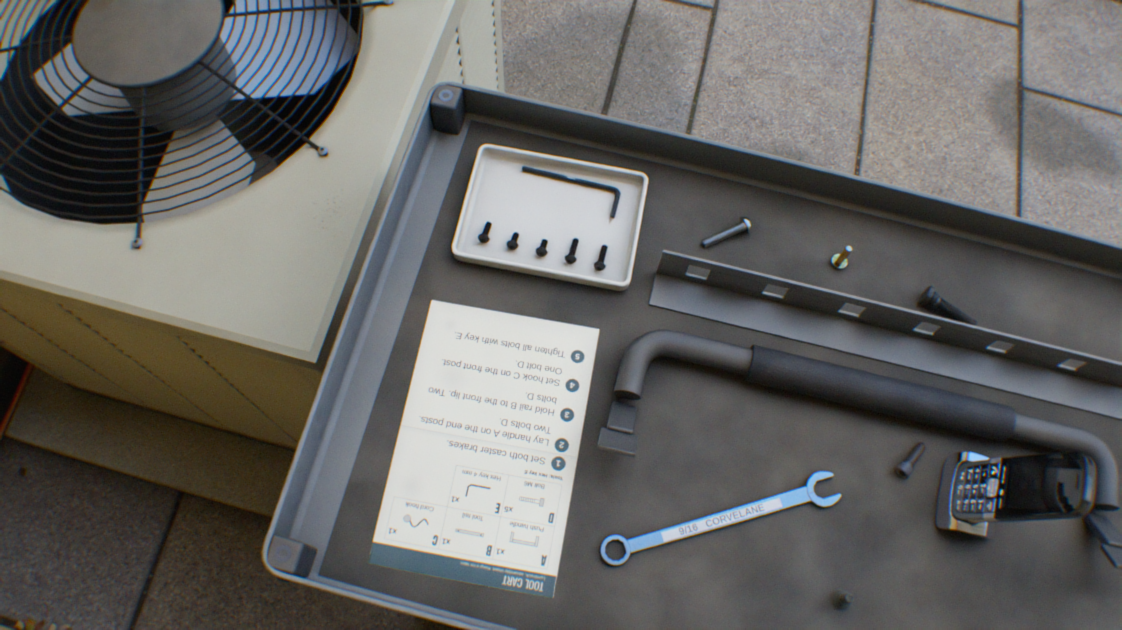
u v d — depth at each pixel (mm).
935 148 1742
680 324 712
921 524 658
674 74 1779
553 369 693
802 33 1838
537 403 682
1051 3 1917
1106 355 719
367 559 631
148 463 1382
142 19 893
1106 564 650
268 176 858
